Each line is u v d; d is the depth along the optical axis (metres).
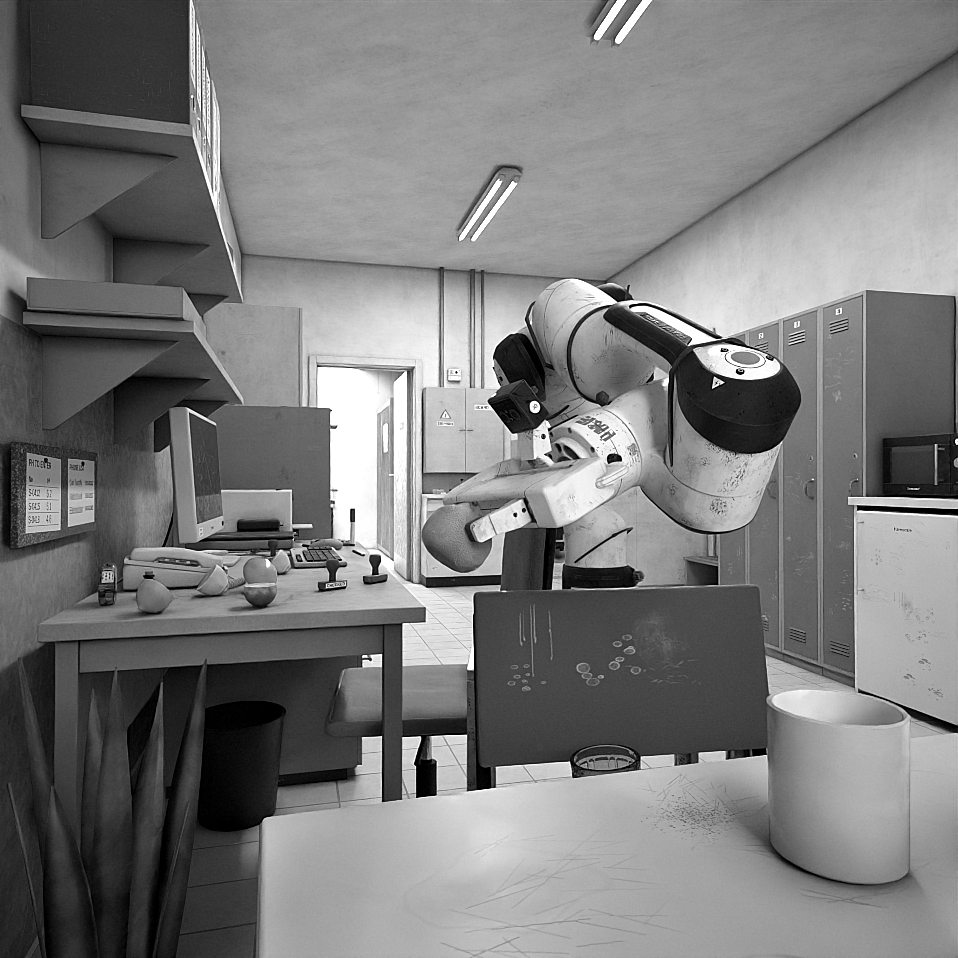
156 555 1.561
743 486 0.638
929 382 3.427
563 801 0.529
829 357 3.565
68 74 1.305
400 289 6.838
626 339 0.731
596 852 0.457
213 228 1.827
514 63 3.535
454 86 3.738
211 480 2.103
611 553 1.251
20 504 1.235
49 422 1.370
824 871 0.423
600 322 0.777
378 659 3.954
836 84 3.740
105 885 0.949
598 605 0.955
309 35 3.319
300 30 3.283
